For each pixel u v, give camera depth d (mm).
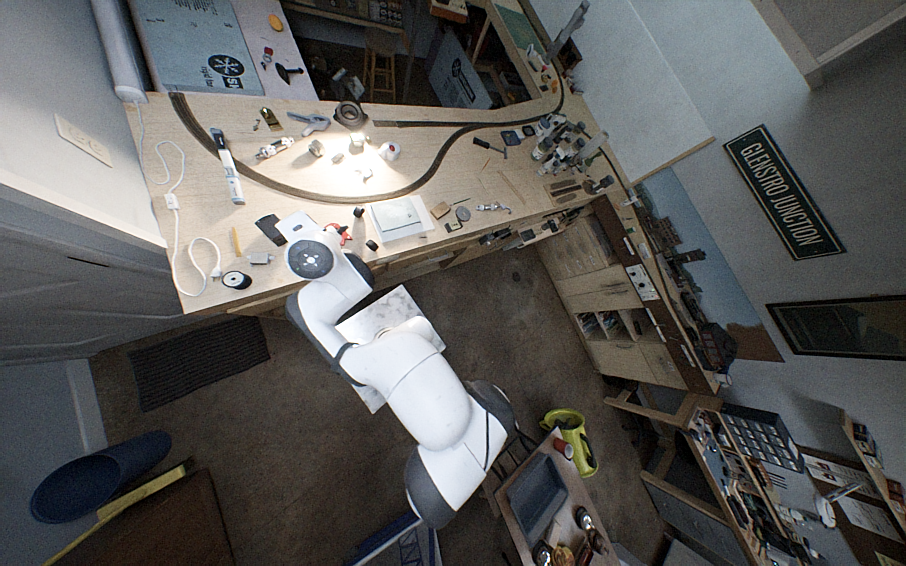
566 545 1227
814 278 1475
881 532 1569
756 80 1418
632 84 1907
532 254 2780
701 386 1741
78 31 674
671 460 2497
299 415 1471
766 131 1438
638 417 2733
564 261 2470
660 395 2597
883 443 1458
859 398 1479
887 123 1145
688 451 2144
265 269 775
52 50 569
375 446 1590
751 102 1459
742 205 1630
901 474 1439
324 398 1549
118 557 771
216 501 1185
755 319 1755
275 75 1159
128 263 669
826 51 882
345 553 1378
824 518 1389
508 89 2634
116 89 714
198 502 1102
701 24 1525
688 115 1696
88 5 759
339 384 1606
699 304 2017
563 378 2436
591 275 2247
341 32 2381
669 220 1990
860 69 1157
